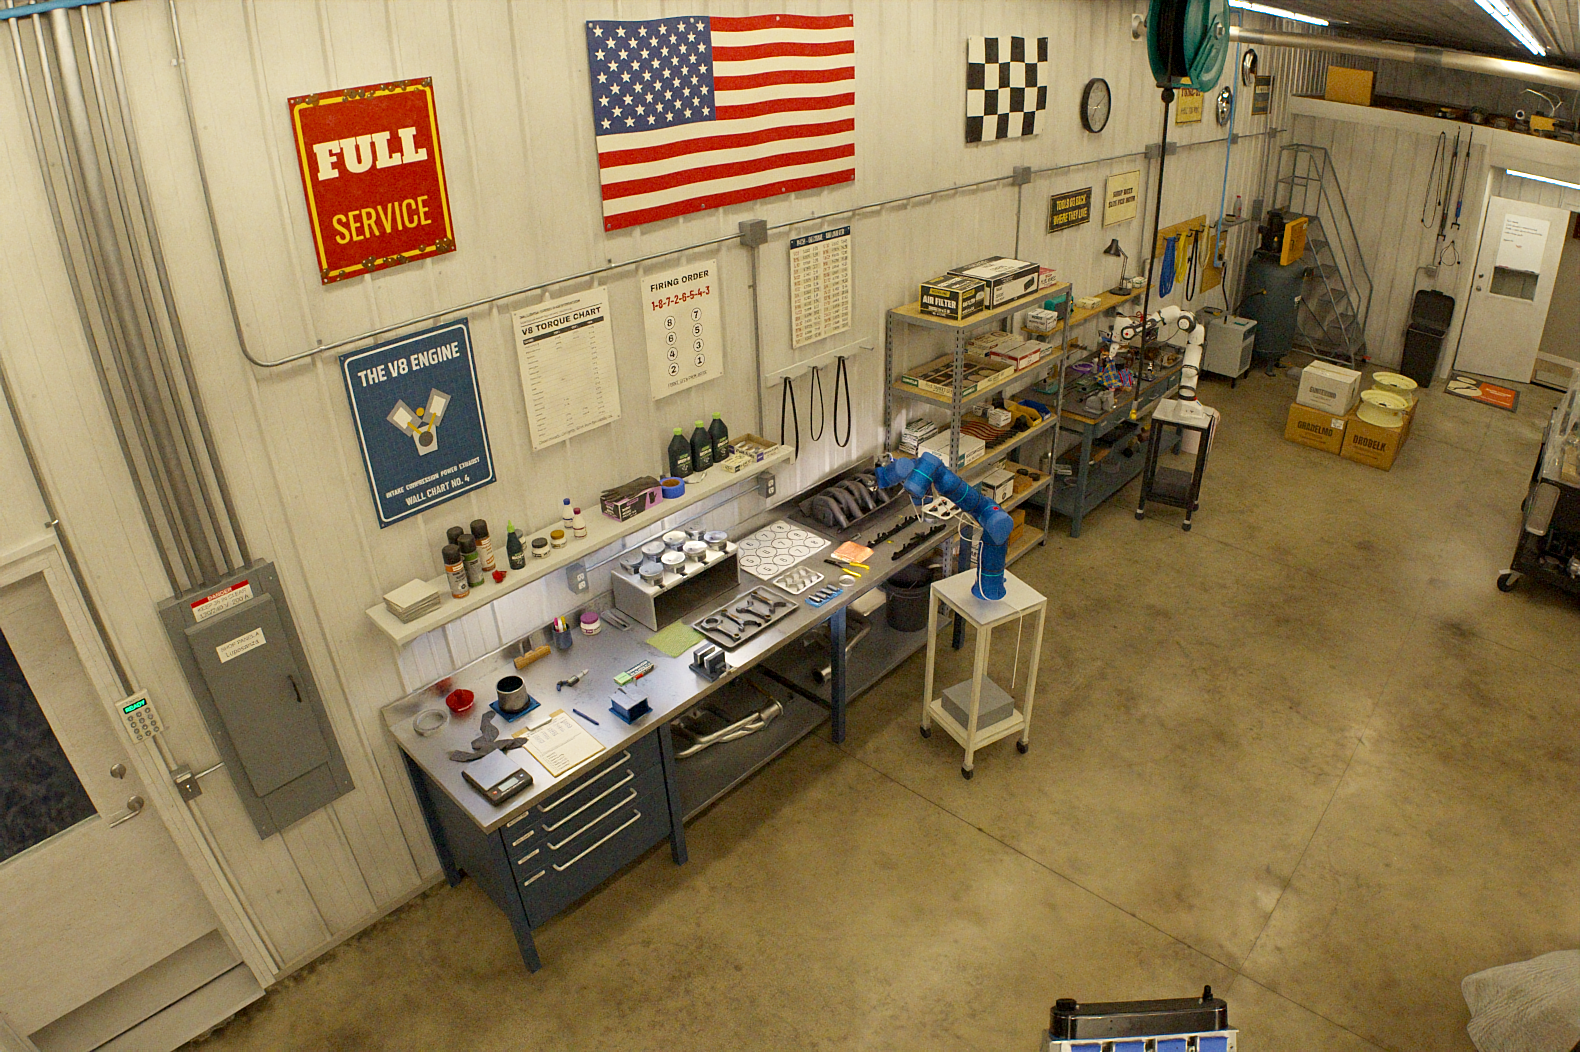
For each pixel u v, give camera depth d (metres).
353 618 3.311
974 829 4.194
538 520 3.811
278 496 2.953
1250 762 4.451
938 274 5.315
